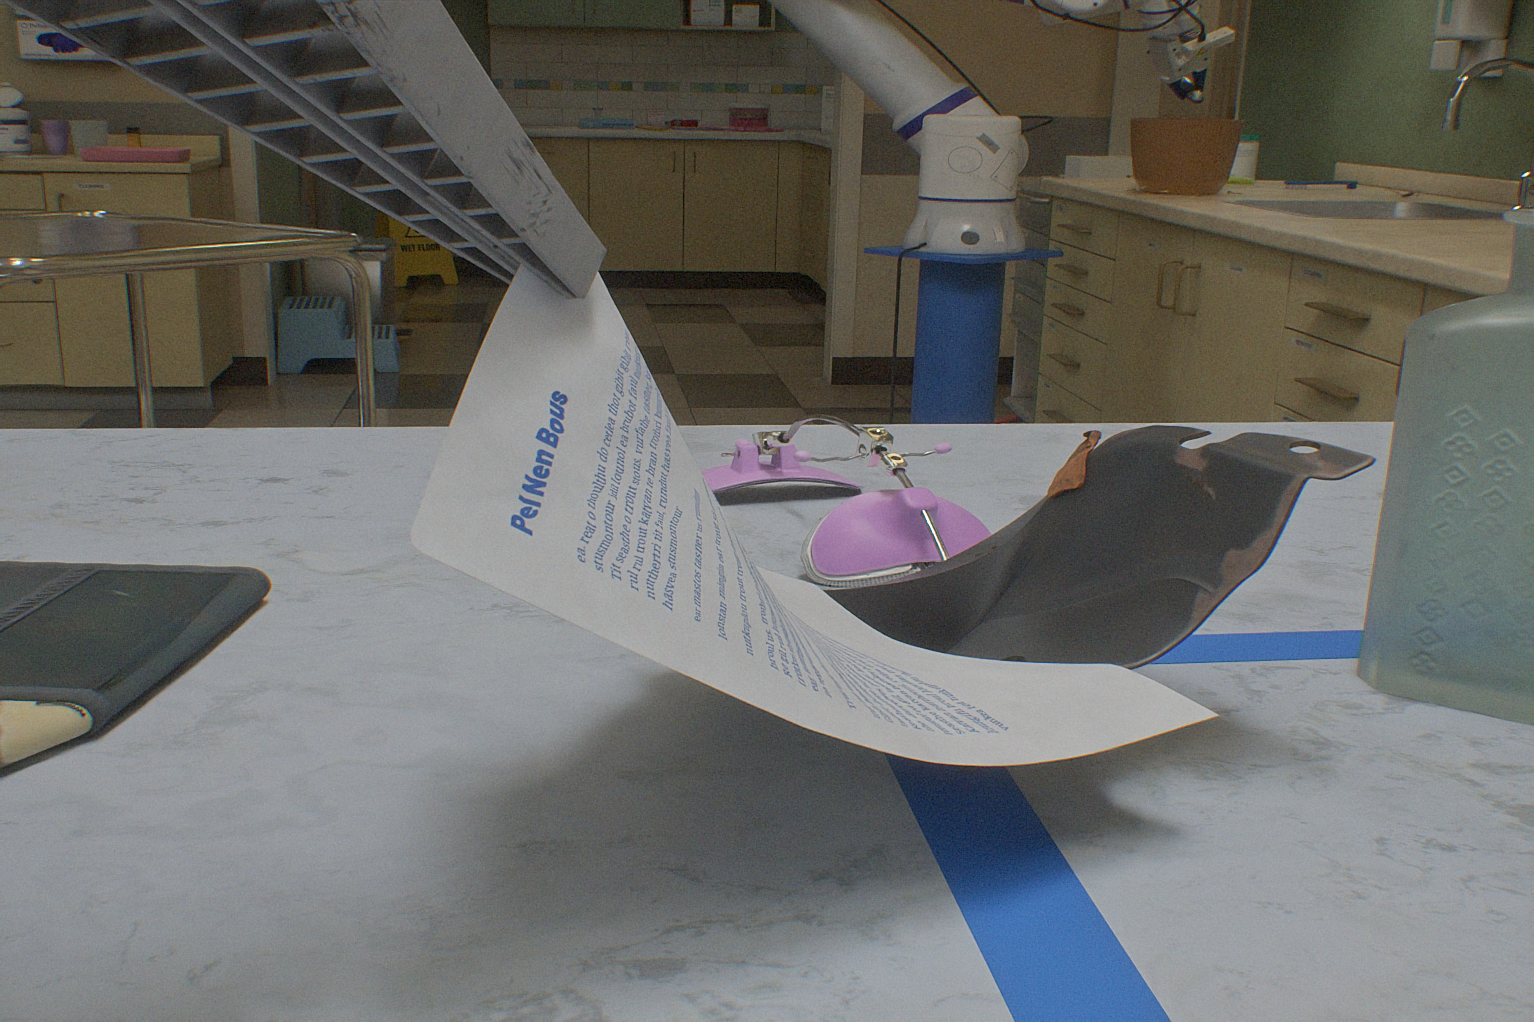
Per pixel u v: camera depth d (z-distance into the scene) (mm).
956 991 358
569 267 347
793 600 499
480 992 354
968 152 2977
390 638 575
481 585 637
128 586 586
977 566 543
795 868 412
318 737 488
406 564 662
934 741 387
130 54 295
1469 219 2728
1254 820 444
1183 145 3185
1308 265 2472
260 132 312
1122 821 442
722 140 7754
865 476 823
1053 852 423
